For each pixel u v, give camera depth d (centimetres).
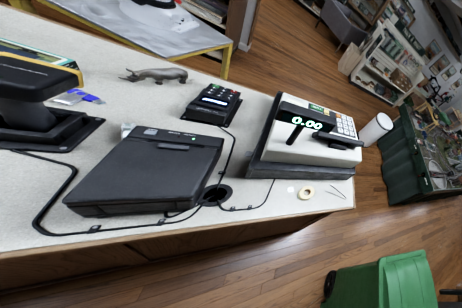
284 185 60.6
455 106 804.5
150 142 35.4
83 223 31.5
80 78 32.2
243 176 53.1
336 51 312.9
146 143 34.9
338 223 147.1
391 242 179.8
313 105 75.3
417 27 439.1
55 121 32.8
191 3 106.6
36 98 27.6
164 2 65.7
